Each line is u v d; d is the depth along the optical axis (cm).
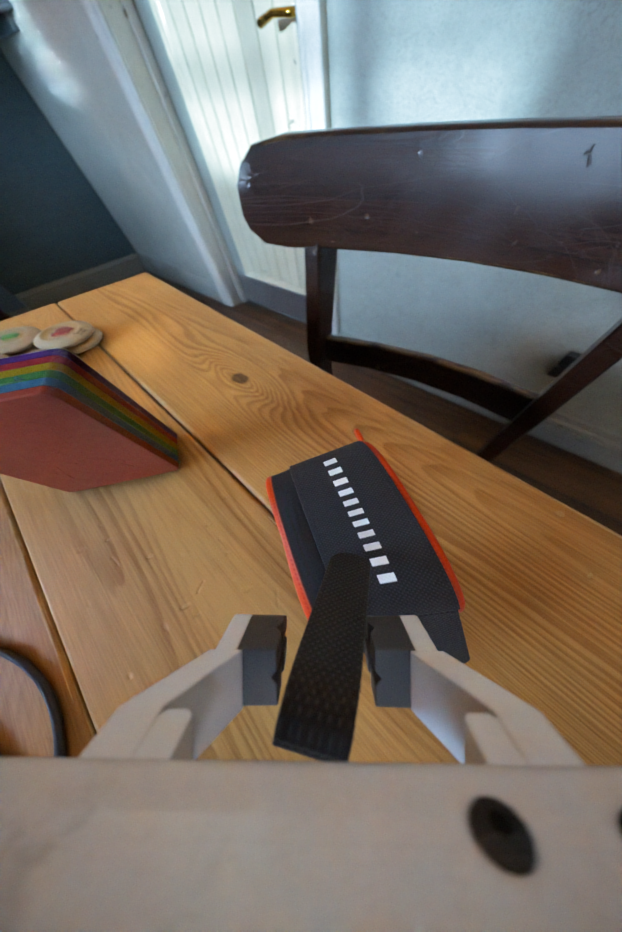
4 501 22.0
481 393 40.1
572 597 15.1
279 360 28.8
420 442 21.6
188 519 19.6
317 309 41.6
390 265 88.9
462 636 11.5
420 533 11.1
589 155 20.5
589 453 94.3
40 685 14.6
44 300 196.1
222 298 175.5
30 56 118.7
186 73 91.8
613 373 72.9
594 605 14.8
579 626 14.3
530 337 79.0
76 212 177.3
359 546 11.5
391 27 52.0
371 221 30.6
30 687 14.9
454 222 27.6
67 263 191.2
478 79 50.3
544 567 16.0
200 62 86.6
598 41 40.9
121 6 84.8
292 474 14.6
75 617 16.7
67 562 18.7
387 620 7.9
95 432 15.6
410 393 121.7
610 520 84.7
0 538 20.1
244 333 32.2
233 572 17.4
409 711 13.1
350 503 12.4
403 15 50.1
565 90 45.7
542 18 42.2
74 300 41.0
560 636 14.2
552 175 22.1
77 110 126.6
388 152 25.8
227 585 17.0
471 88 51.6
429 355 42.0
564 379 30.6
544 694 13.0
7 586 18.1
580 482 92.3
